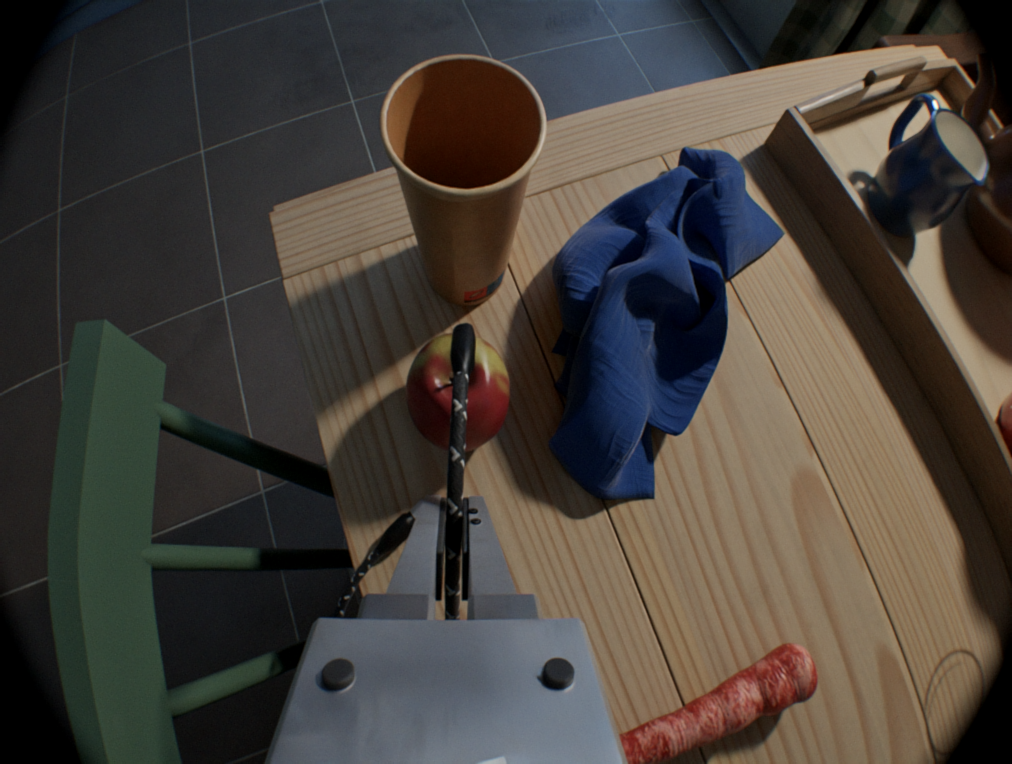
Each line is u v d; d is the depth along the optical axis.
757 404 0.362
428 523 0.158
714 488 0.340
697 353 0.353
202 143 1.296
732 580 0.321
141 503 0.249
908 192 0.372
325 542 1.007
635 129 0.436
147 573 0.245
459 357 0.190
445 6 1.530
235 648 0.927
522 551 0.317
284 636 0.944
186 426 0.295
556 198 0.405
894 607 0.321
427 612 0.115
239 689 0.289
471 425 0.289
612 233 0.346
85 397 0.217
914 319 0.363
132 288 1.147
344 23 1.476
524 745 0.077
